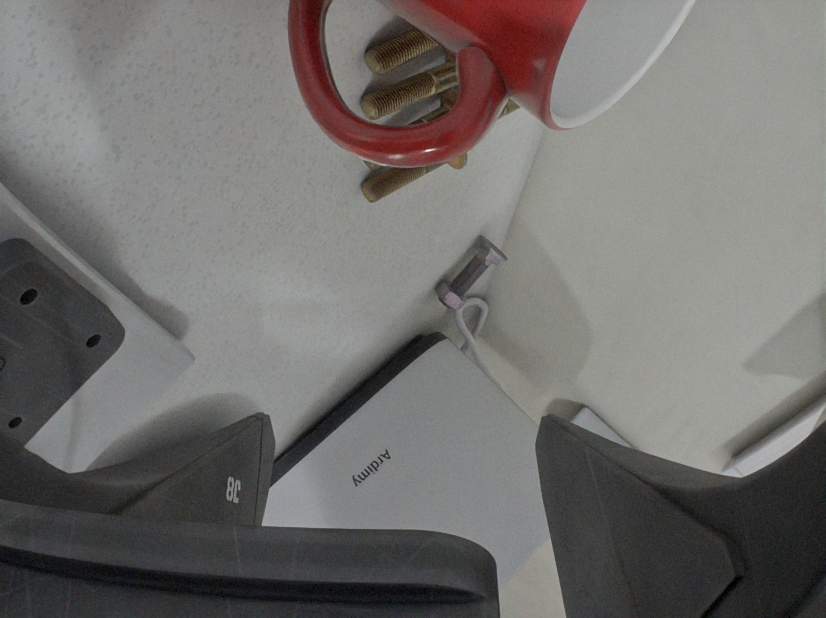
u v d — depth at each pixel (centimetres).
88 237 20.6
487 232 52.4
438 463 51.8
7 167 16.0
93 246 21.1
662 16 18.3
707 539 7.0
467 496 50.8
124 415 27.5
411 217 39.5
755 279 40.0
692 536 7.4
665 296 47.4
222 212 25.5
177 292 26.8
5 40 13.1
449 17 15.0
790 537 5.4
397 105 27.2
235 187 25.0
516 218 54.9
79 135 17.4
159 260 24.5
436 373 55.3
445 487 51.0
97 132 17.9
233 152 23.5
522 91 15.1
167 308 27.0
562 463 13.3
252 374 38.0
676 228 42.7
